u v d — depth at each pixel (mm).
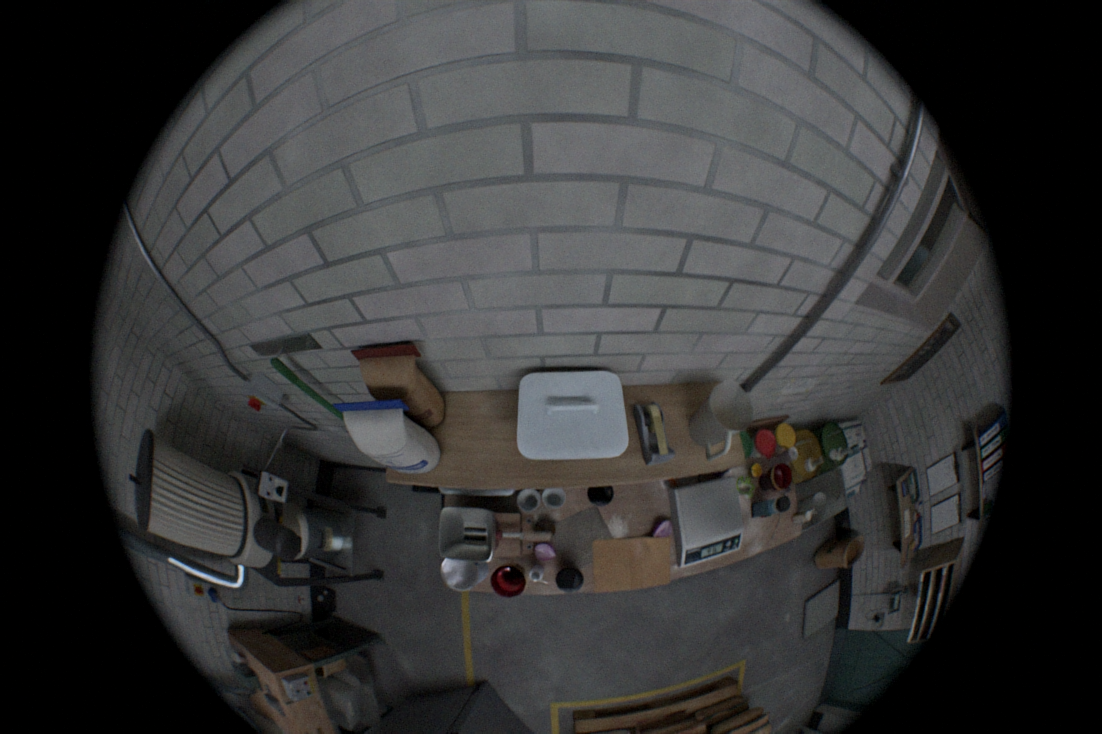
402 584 1469
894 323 437
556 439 519
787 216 280
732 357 620
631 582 839
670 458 581
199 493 395
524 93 186
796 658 844
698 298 451
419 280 401
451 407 698
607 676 1130
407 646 1204
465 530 743
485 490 897
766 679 822
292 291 369
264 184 185
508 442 651
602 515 983
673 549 895
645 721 768
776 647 993
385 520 1707
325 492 1712
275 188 200
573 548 921
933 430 564
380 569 1508
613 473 608
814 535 1455
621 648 1249
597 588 835
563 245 365
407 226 315
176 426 469
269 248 277
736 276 399
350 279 377
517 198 300
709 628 1244
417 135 211
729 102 165
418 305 448
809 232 292
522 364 625
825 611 982
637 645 1250
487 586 845
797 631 1014
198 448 612
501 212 316
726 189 269
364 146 204
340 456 1523
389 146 214
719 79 144
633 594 1458
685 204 299
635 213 318
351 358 571
